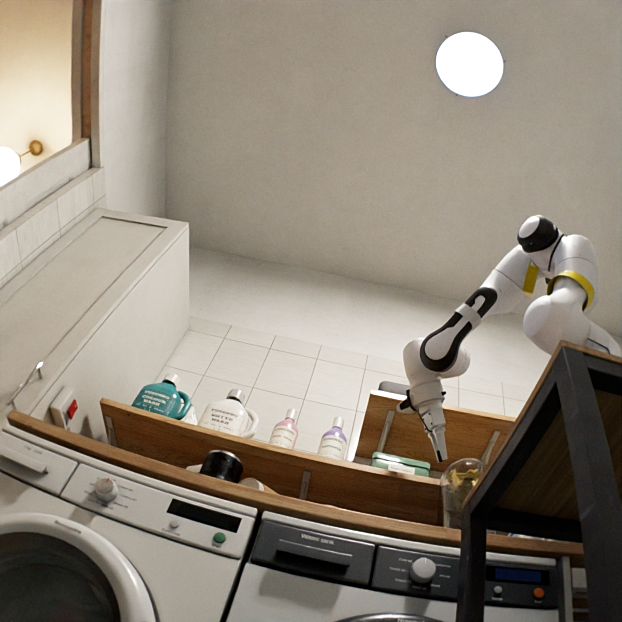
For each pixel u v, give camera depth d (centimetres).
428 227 256.7
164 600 77.4
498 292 132.0
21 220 160.5
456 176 239.5
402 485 139.7
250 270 275.7
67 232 187.1
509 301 132.9
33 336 137.9
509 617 79.4
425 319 256.9
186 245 204.9
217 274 269.2
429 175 242.3
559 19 187.0
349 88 227.3
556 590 83.4
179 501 94.7
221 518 92.9
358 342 236.4
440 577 86.4
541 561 89.5
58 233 182.4
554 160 223.6
